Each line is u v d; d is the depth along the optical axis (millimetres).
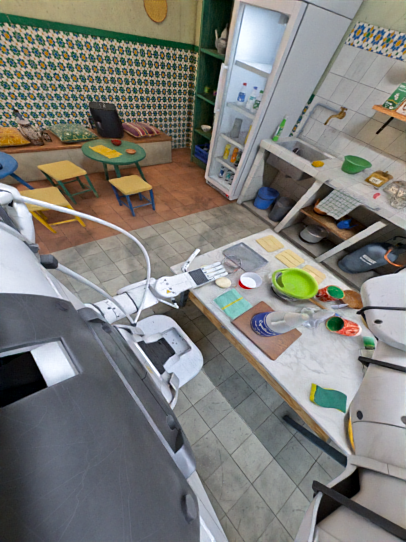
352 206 1395
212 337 1407
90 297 1425
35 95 1762
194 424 1103
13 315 56
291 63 1234
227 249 852
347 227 1734
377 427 126
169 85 2224
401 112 1166
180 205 2215
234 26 1251
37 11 1410
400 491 99
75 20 1526
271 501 979
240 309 694
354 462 122
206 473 998
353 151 1584
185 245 1876
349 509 112
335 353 666
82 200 1993
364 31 1189
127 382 76
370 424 131
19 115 1694
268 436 1129
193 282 600
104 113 1892
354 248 2077
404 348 154
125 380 76
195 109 2186
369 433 128
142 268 1644
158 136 2366
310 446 1136
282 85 1341
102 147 1806
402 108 1154
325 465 1097
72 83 1815
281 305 741
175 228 1986
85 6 1493
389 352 164
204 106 2208
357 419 142
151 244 1811
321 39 1196
